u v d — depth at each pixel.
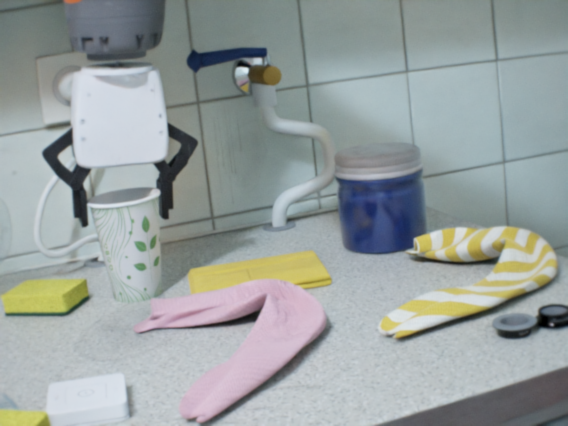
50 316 0.978
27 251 1.169
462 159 1.356
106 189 1.189
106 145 0.958
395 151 1.057
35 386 0.790
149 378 0.785
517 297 0.870
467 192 1.369
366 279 0.982
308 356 0.795
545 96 1.387
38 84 1.126
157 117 0.968
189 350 0.840
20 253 1.166
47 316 0.979
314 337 0.809
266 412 0.696
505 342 0.768
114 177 1.190
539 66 1.373
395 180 1.041
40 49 1.127
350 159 1.052
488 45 1.336
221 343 0.848
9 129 1.132
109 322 0.939
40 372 0.822
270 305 0.855
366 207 1.052
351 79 1.276
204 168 1.228
